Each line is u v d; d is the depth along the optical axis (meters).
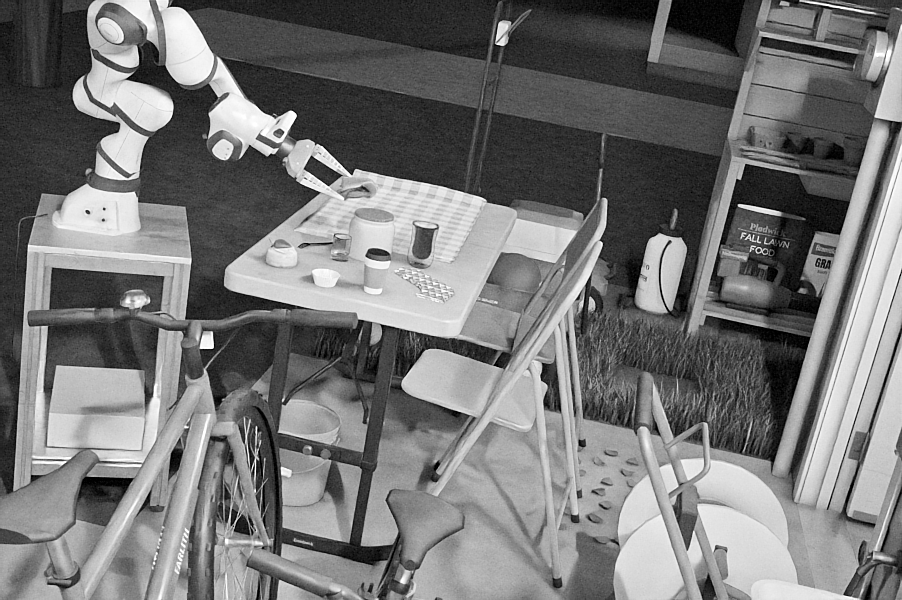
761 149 5.215
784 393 4.669
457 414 4.156
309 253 3.236
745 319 5.230
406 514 2.264
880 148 3.756
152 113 3.018
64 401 3.241
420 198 3.959
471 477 3.757
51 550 1.726
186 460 2.238
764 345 5.163
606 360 4.661
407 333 4.670
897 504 2.874
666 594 2.761
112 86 3.010
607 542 3.515
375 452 3.105
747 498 2.915
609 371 4.539
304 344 4.548
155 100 3.016
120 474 3.197
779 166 5.012
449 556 3.298
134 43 2.779
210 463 2.332
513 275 4.344
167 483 3.238
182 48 2.790
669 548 2.725
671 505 1.897
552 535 3.200
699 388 4.732
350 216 3.622
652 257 5.524
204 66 2.838
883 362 3.778
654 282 5.540
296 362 4.375
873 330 3.740
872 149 3.761
